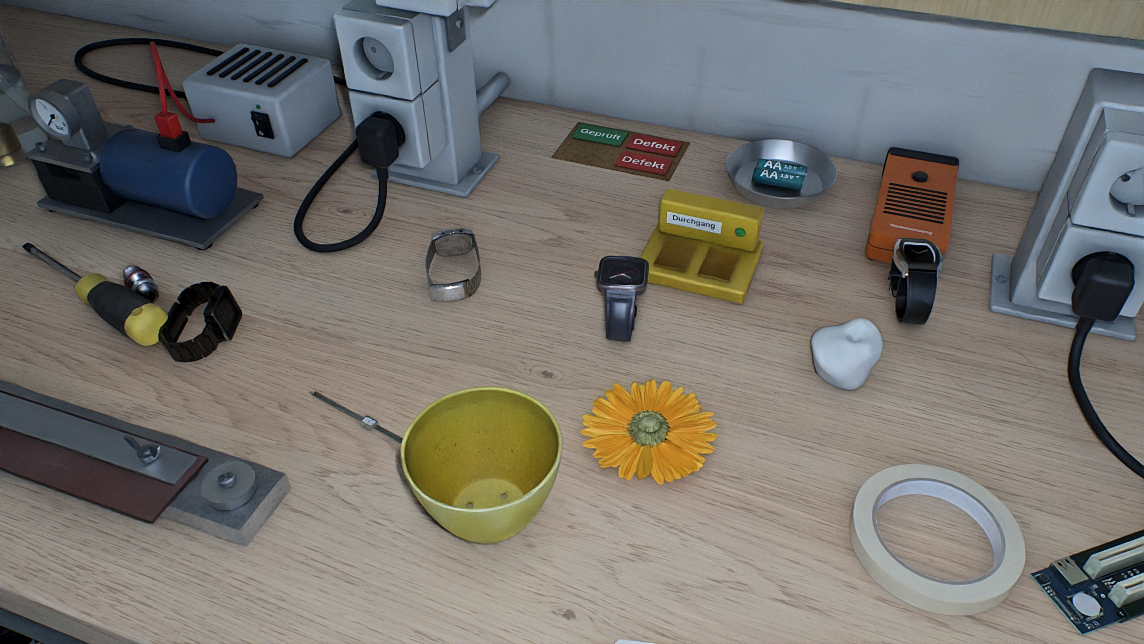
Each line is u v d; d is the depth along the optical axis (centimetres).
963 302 75.6
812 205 86.6
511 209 86.4
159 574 56.3
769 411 66.4
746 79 91.8
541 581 55.7
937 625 53.4
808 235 82.9
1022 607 54.3
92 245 82.3
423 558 57.0
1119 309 63.2
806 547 57.5
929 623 53.5
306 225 84.5
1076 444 63.9
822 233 83.1
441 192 88.6
